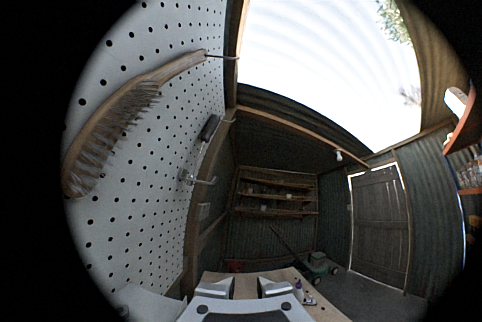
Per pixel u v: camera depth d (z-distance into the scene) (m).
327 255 1.444
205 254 0.509
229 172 1.324
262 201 1.833
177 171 0.148
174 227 0.134
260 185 1.938
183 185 0.175
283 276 0.372
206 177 0.373
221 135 0.465
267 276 0.366
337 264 1.146
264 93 0.534
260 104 0.614
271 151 1.364
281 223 1.816
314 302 0.174
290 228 1.832
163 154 0.103
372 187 1.131
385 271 0.444
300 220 1.989
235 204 1.632
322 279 0.847
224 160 0.915
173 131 0.114
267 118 0.641
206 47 0.086
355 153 1.276
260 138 1.042
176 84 0.080
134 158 0.052
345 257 1.094
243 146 1.230
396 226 0.609
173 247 0.117
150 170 0.080
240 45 0.236
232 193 1.633
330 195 1.971
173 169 0.134
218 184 0.827
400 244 0.469
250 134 0.985
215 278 0.270
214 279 0.262
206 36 0.068
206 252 0.553
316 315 0.117
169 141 0.111
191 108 0.141
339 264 1.120
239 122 0.804
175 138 0.124
